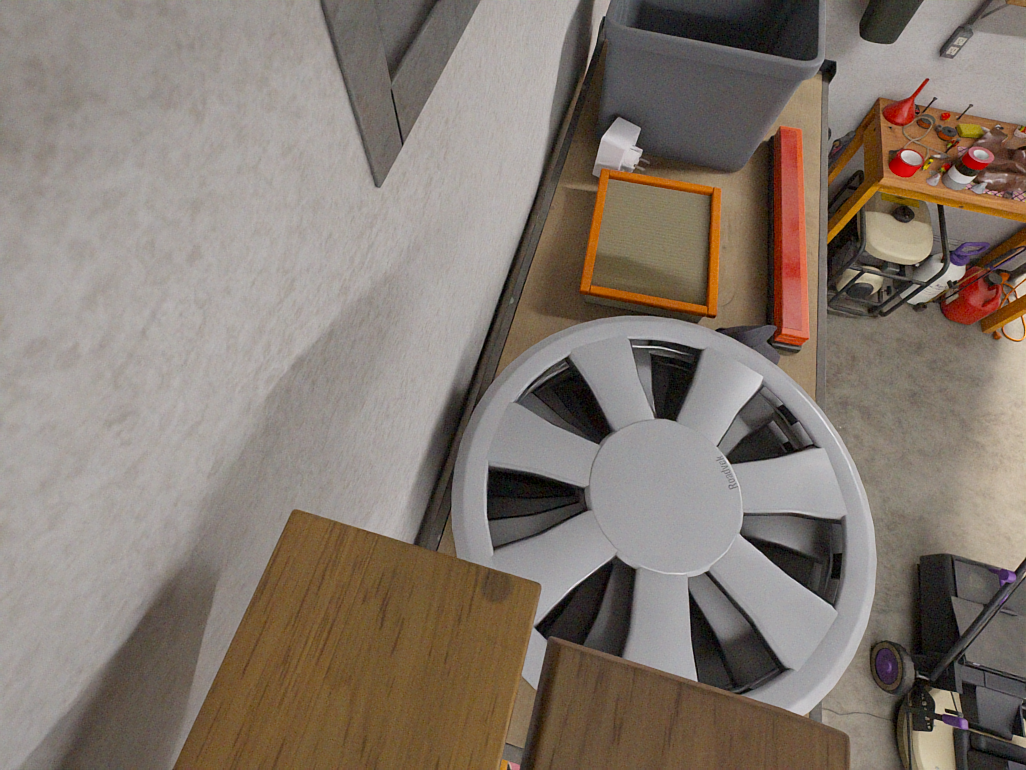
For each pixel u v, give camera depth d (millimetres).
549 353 536
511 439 493
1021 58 2103
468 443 494
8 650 123
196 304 154
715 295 672
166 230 136
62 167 106
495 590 157
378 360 318
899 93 2347
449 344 499
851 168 2738
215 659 219
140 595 163
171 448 159
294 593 155
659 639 420
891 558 2305
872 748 1993
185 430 163
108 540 144
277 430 220
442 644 150
